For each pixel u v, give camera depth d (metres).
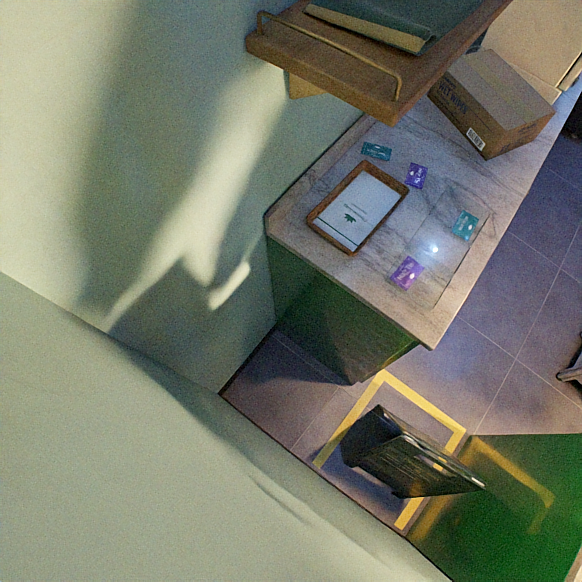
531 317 1.682
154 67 0.337
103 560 0.100
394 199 0.862
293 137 0.678
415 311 0.777
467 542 0.988
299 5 0.422
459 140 0.941
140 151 0.396
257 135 0.575
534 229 1.849
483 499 1.075
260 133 0.578
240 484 0.333
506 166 0.916
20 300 0.300
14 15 0.212
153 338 0.714
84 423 0.186
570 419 1.520
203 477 0.267
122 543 0.116
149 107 0.366
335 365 1.459
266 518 0.285
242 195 0.662
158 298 0.638
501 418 1.524
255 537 0.223
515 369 1.598
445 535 1.119
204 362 1.085
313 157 0.816
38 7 0.221
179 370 0.948
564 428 1.507
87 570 0.091
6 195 0.291
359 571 0.327
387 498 1.417
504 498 0.981
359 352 1.111
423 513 1.372
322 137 0.785
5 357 0.175
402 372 1.591
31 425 0.139
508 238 1.825
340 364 1.391
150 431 0.273
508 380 1.581
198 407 0.631
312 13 0.407
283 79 0.530
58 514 0.104
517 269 1.767
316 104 0.666
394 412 1.534
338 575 0.267
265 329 1.486
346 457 1.472
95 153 0.347
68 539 0.097
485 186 0.891
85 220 0.391
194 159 0.486
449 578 0.961
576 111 1.912
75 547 0.096
